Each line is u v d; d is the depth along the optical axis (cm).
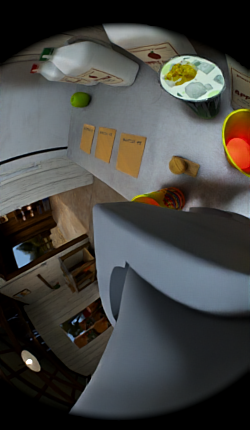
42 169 109.3
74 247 262.3
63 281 335.7
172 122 19.3
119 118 27.4
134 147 29.1
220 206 20.0
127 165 33.4
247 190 14.2
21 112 27.4
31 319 229.1
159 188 29.6
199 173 20.8
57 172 126.9
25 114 29.8
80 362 176.1
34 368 45.3
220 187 18.6
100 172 43.4
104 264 5.0
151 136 24.5
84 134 40.5
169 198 20.2
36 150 48.7
